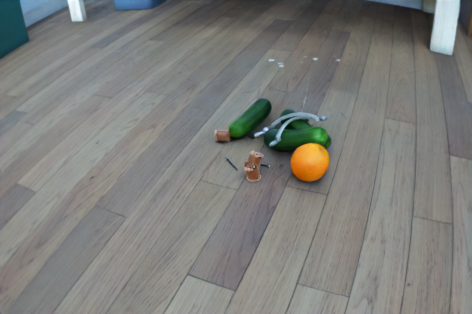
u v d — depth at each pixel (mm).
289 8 1638
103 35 1543
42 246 617
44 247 615
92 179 764
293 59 1171
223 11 1654
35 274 565
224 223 647
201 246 609
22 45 1635
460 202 630
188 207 684
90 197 719
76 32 1645
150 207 689
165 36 1435
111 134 898
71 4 1761
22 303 514
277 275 554
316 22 1462
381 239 589
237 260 582
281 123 840
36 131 942
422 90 977
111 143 866
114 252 606
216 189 718
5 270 568
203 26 1495
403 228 601
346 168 739
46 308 511
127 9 1856
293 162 694
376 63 1126
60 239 631
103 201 708
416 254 554
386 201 657
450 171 703
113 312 511
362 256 566
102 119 959
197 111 952
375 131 833
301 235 614
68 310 511
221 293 535
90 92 1096
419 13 1585
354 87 1004
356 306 495
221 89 1037
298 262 570
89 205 701
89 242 625
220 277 558
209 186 726
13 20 1535
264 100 877
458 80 1023
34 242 625
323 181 714
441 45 1174
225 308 514
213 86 1055
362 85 1012
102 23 1706
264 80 1064
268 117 907
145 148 840
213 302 523
